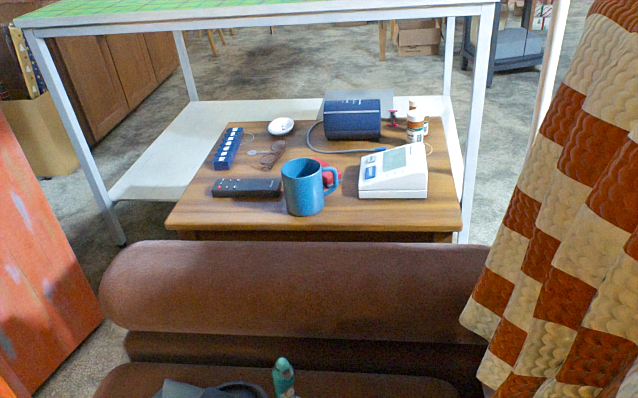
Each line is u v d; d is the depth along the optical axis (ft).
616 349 1.187
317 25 14.971
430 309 2.461
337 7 4.171
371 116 3.823
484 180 6.972
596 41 1.583
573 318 1.429
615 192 1.163
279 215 3.212
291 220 3.153
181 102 10.542
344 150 3.838
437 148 3.782
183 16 4.410
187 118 7.920
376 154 3.490
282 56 12.665
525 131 8.103
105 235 6.652
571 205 1.492
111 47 9.002
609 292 1.117
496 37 9.172
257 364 2.871
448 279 2.496
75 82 7.979
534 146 1.836
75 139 5.439
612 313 1.139
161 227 6.691
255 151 3.983
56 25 4.638
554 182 1.546
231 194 3.422
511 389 1.620
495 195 6.641
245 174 3.701
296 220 3.149
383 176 3.201
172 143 7.187
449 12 4.096
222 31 15.359
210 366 2.798
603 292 1.125
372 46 12.714
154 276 2.722
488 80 9.651
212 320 2.672
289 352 2.783
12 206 4.072
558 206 1.544
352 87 10.411
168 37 11.314
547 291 1.439
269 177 3.633
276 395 2.347
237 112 7.948
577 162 1.438
